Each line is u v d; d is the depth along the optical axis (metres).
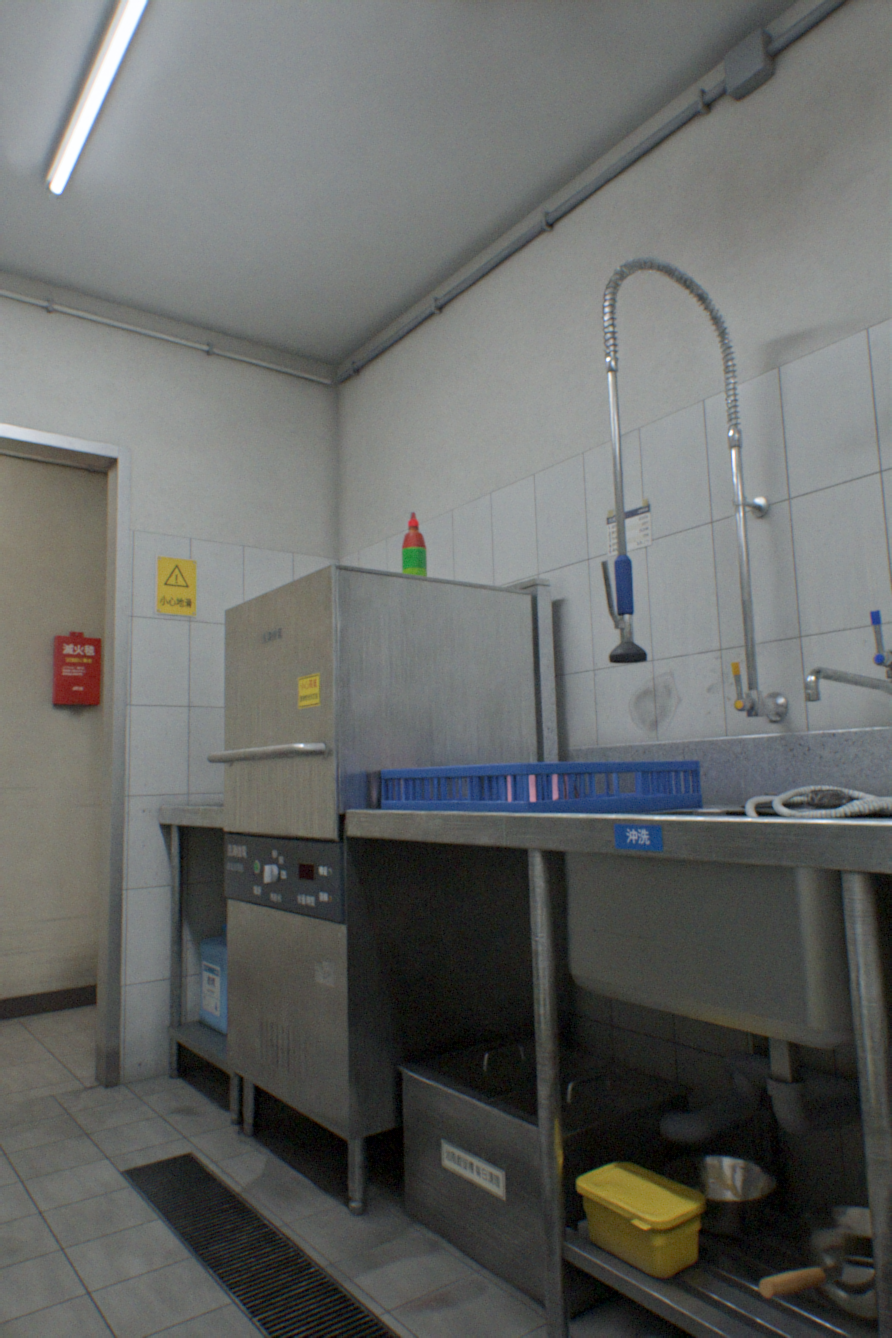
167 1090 2.722
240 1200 1.992
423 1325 1.512
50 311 2.932
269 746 2.250
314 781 2.046
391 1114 1.940
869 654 1.738
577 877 1.461
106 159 2.376
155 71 2.089
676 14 1.972
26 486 3.927
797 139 1.931
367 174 2.463
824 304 1.857
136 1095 2.685
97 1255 1.769
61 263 2.838
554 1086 1.455
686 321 2.152
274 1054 2.171
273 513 3.347
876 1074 1.019
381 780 2.042
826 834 1.048
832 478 1.822
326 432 3.531
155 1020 2.871
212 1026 2.800
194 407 3.210
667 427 2.182
